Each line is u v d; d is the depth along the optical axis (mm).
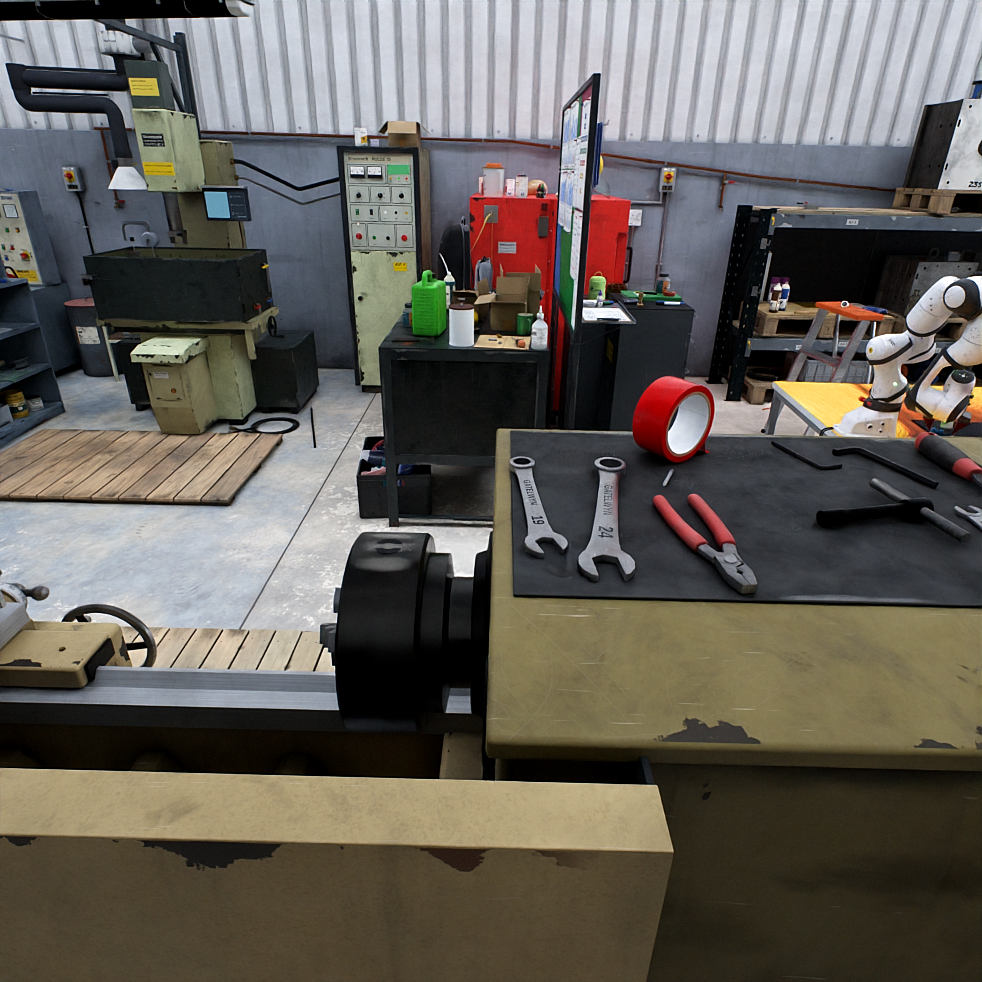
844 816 468
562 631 528
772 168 5111
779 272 5364
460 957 415
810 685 477
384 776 1085
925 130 4769
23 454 3930
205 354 4298
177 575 2885
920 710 456
